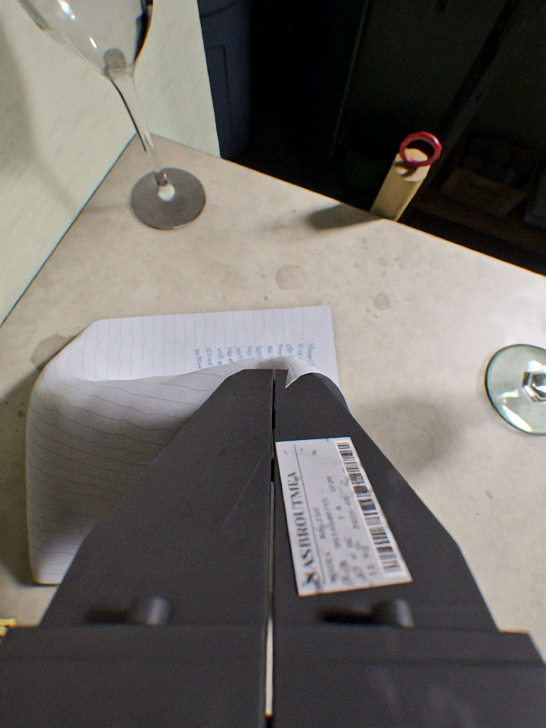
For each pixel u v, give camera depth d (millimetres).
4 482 190
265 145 1435
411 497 65
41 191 210
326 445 76
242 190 253
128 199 247
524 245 1188
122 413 129
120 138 256
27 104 183
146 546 56
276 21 1300
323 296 231
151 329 218
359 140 1318
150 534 58
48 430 147
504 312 234
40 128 195
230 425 82
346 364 218
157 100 278
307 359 216
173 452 74
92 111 223
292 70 1486
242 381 99
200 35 299
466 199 1184
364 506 63
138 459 135
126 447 134
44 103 191
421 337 226
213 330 219
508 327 231
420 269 241
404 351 223
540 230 1183
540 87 1017
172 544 56
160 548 55
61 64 192
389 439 206
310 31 1074
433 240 248
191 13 277
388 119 1278
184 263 234
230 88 1126
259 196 252
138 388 132
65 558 166
